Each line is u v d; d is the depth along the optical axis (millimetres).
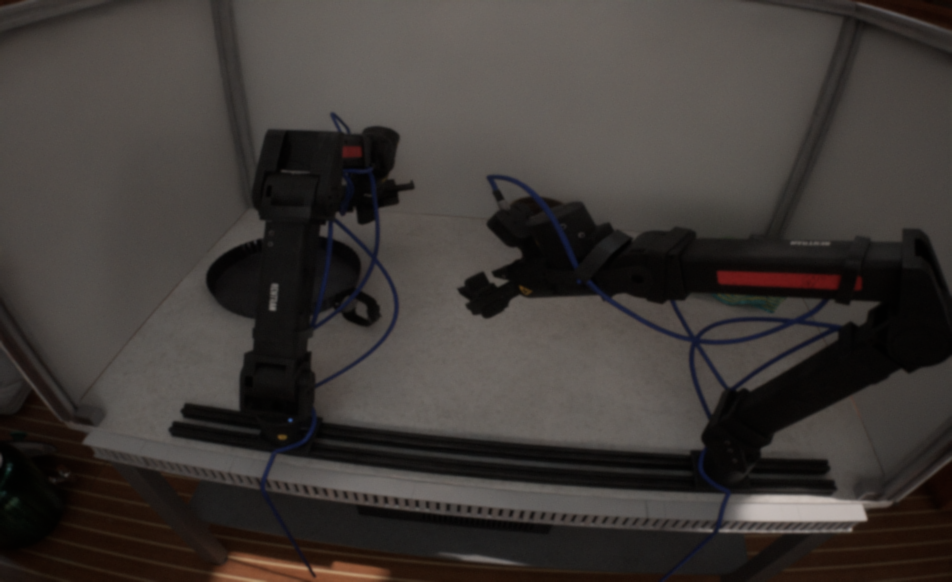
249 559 1229
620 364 905
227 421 773
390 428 787
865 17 795
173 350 901
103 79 744
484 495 700
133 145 852
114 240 847
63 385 718
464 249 1179
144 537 1250
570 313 1012
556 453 733
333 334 950
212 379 851
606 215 1245
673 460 722
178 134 973
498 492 704
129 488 1370
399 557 1260
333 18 1000
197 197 1080
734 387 647
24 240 657
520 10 955
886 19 744
